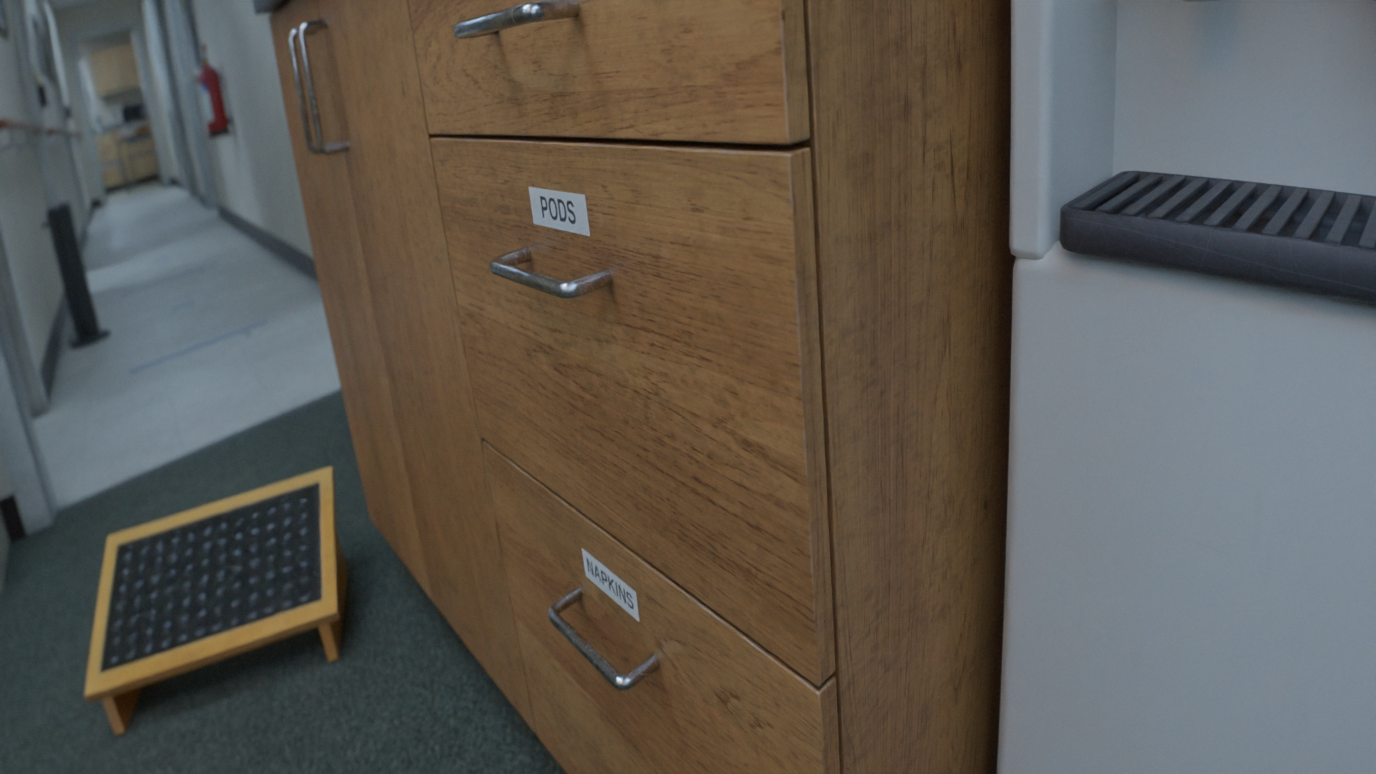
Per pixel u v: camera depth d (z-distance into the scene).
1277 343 0.387
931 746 0.591
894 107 0.437
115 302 4.200
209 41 5.227
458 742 1.104
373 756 1.092
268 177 4.353
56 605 1.495
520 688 0.954
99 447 2.260
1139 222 0.422
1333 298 0.366
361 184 0.977
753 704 0.534
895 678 0.533
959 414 0.543
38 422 2.548
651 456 0.561
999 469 0.602
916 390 0.497
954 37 0.470
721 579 0.527
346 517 1.714
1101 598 0.506
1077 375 0.484
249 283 4.048
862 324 0.445
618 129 0.493
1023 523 0.541
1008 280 0.566
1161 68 0.501
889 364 0.471
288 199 3.999
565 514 0.709
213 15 4.845
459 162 0.706
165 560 1.286
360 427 1.332
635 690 0.682
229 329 3.274
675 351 0.504
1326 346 0.368
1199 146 0.494
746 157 0.407
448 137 0.726
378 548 1.587
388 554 1.563
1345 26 0.410
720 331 0.461
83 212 7.789
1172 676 0.477
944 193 0.487
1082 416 0.487
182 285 4.300
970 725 0.637
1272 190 0.443
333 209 1.126
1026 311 0.501
